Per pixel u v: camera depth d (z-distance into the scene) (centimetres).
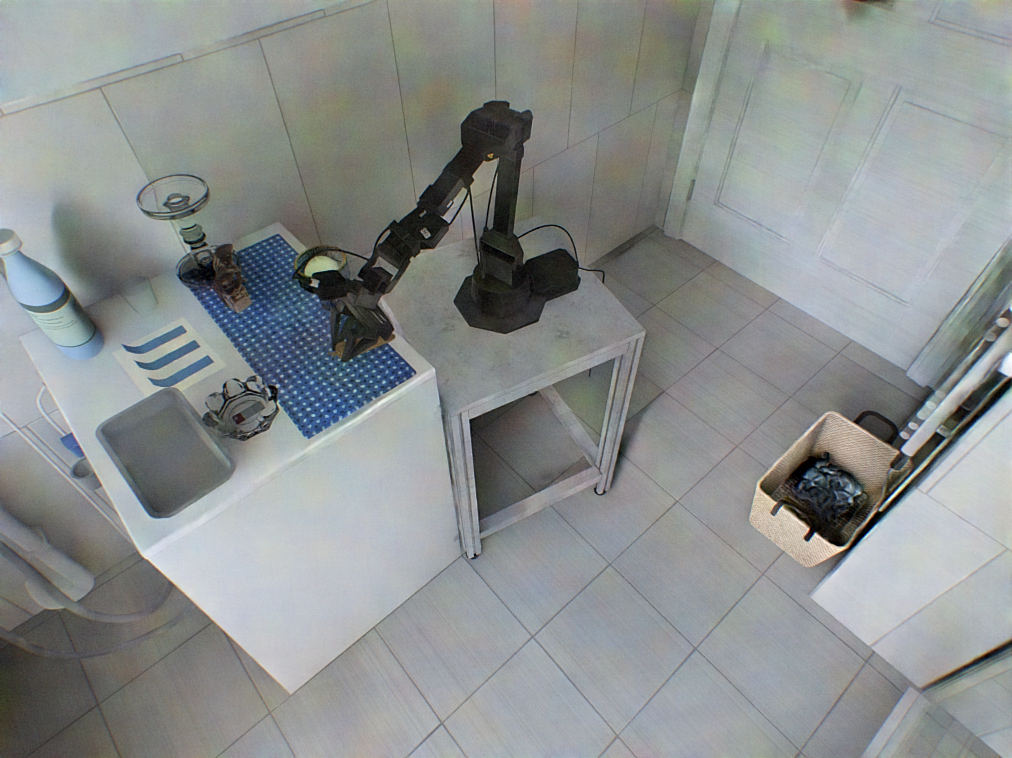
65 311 113.4
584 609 175.7
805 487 196.9
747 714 159.5
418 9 146.8
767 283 252.8
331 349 122.5
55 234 123.9
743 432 212.3
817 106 203.1
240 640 130.3
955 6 165.4
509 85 178.4
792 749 154.9
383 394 116.0
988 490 119.3
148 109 121.9
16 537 150.3
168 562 102.0
